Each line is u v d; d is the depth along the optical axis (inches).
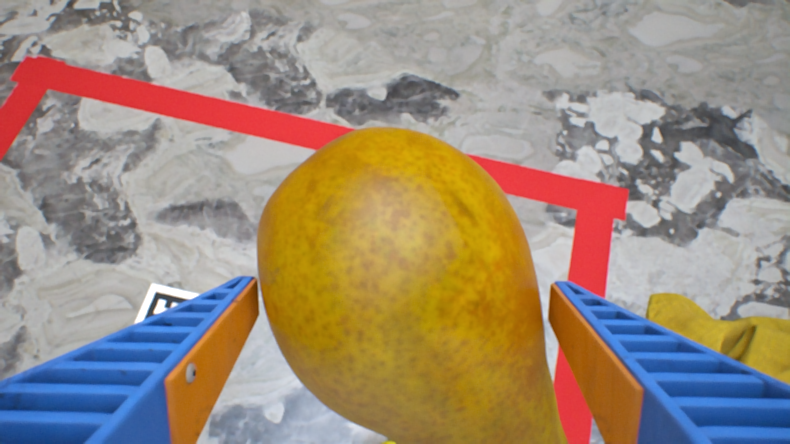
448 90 24.64
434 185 4.99
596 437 18.77
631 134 23.67
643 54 25.42
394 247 4.74
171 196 22.54
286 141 23.57
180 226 22.00
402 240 4.75
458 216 4.93
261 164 23.14
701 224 21.95
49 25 26.26
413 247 4.75
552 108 24.23
